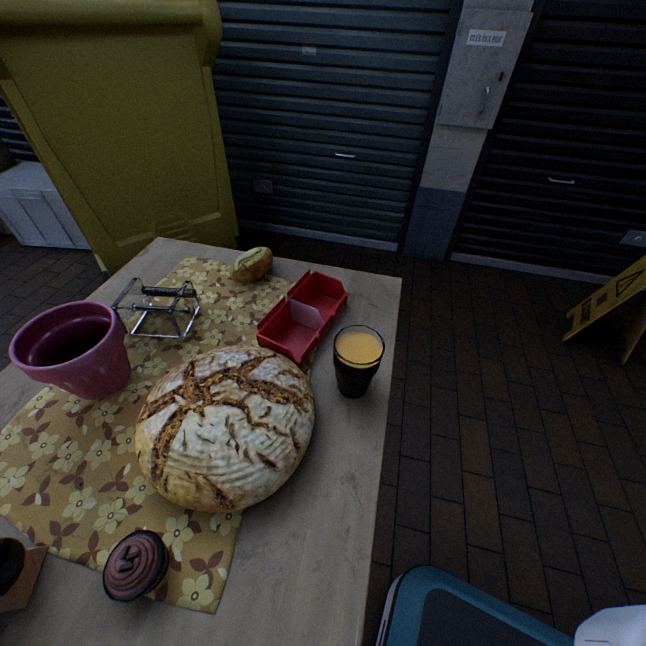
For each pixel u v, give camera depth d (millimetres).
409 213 2083
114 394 550
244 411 456
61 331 532
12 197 1954
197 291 745
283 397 484
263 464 419
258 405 463
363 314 711
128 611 360
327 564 396
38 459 471
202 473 405
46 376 443
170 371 531
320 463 482
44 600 364
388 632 791
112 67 1231
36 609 359
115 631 349
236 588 377
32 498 434
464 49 1402
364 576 389
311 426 481
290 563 396
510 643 727
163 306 647
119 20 1090
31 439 491
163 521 421
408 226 2147
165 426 444
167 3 1142
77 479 454
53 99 1185
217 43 1288
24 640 342
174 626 353
